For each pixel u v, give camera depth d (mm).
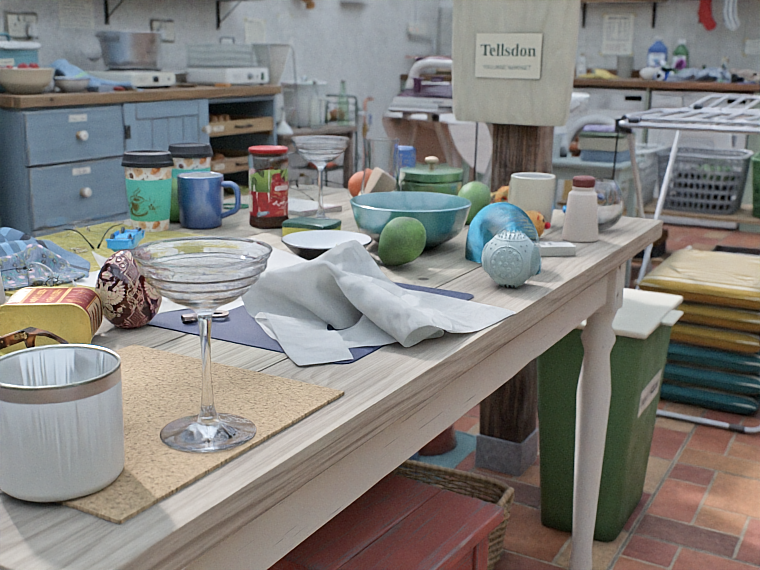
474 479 2086
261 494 707
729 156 4532
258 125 4462
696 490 2355
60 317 954
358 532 1215
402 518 1256
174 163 1749
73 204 3498
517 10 2098
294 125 5095
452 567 1223
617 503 2067
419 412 1093
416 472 2152
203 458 722
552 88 2093
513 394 2378
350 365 950
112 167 3646
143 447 740
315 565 1136
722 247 4583
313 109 5070
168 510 647
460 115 2221
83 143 3501
